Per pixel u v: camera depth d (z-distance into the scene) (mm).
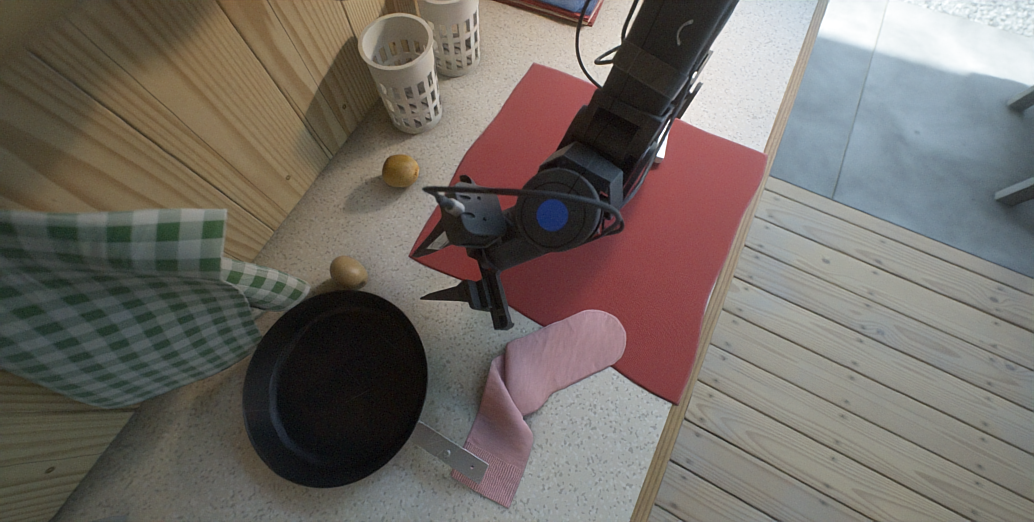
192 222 241
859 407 1262
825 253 1446
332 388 469
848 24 1824
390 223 546
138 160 350
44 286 245
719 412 1275
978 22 1798
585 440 441
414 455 443
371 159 584
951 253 1426
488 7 684
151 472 448
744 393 1291
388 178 535
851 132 1622
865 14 1841
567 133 331
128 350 328
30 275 233
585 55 637
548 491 425
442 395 464
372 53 522
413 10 601
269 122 457
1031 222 1454
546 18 669
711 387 1314
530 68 631
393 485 433
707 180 548
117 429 459
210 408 470
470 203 299
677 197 541
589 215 268
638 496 420
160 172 372
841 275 1415
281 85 449
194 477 444
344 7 481
